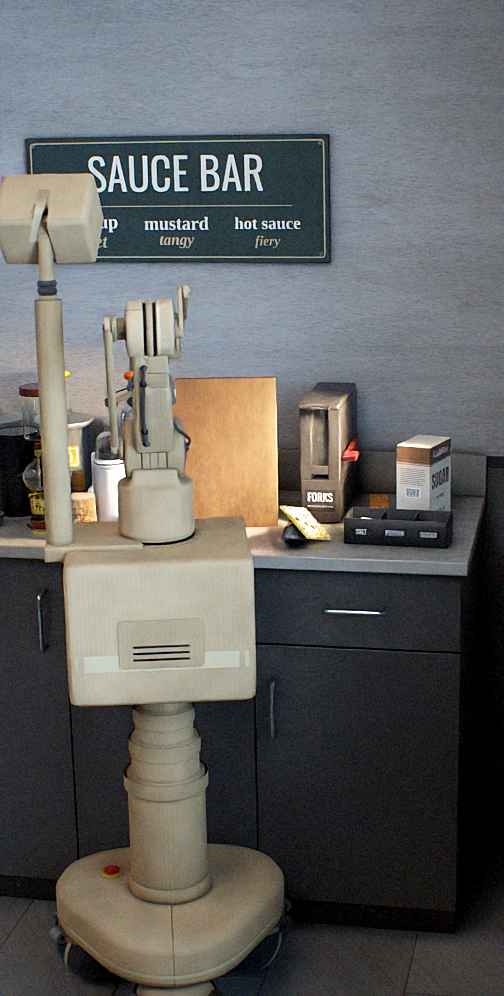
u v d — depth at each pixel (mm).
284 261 3903
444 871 3623
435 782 3575
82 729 3717
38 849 3819
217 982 3556
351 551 3516
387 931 3755
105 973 3525
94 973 3515
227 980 3563
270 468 3683
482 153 3762
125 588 3108
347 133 3813
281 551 3527
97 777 3740
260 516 3710
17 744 3761
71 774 3751
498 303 3840
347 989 3516
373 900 3676
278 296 3942
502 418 3905
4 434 3856
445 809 3586
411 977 3557
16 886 3936
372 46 3752
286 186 3858
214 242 3926
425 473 3618
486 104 3733
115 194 3946
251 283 3948
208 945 3229
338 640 3539
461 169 3781
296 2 3762
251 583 3127
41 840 3811
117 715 3690
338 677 3560
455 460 3931
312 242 3878
